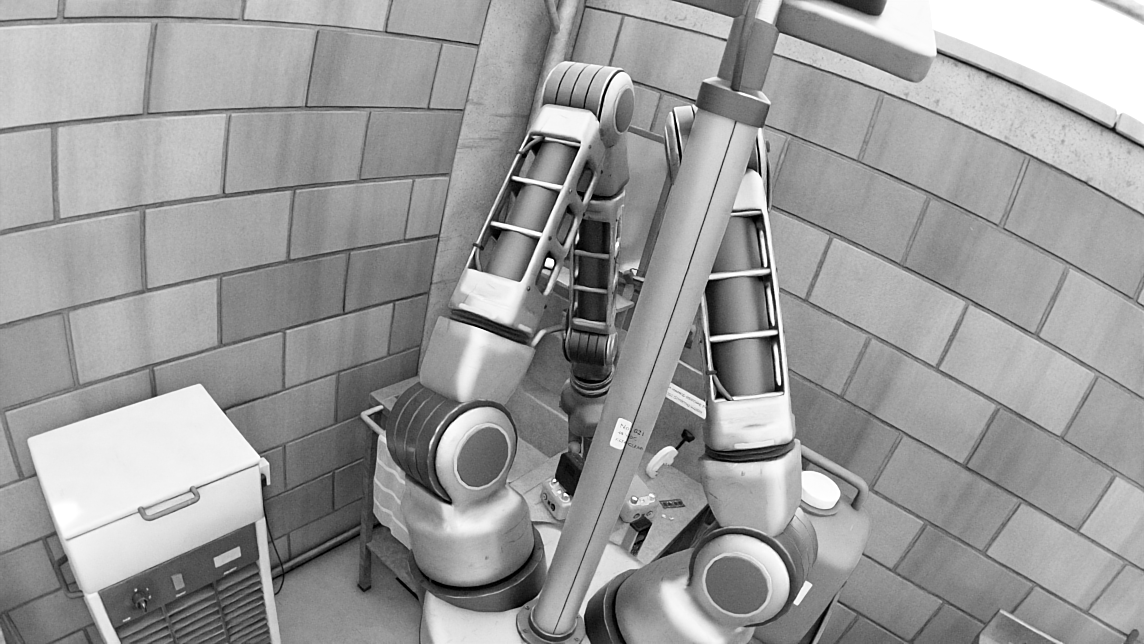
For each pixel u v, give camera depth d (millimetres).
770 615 622
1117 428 1168
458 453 680
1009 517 1386
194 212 1203
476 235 2065
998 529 1410
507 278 739
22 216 860
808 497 1255
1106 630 1228
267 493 1771
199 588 1178
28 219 874
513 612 750
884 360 1520
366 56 1383
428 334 2099
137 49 917
